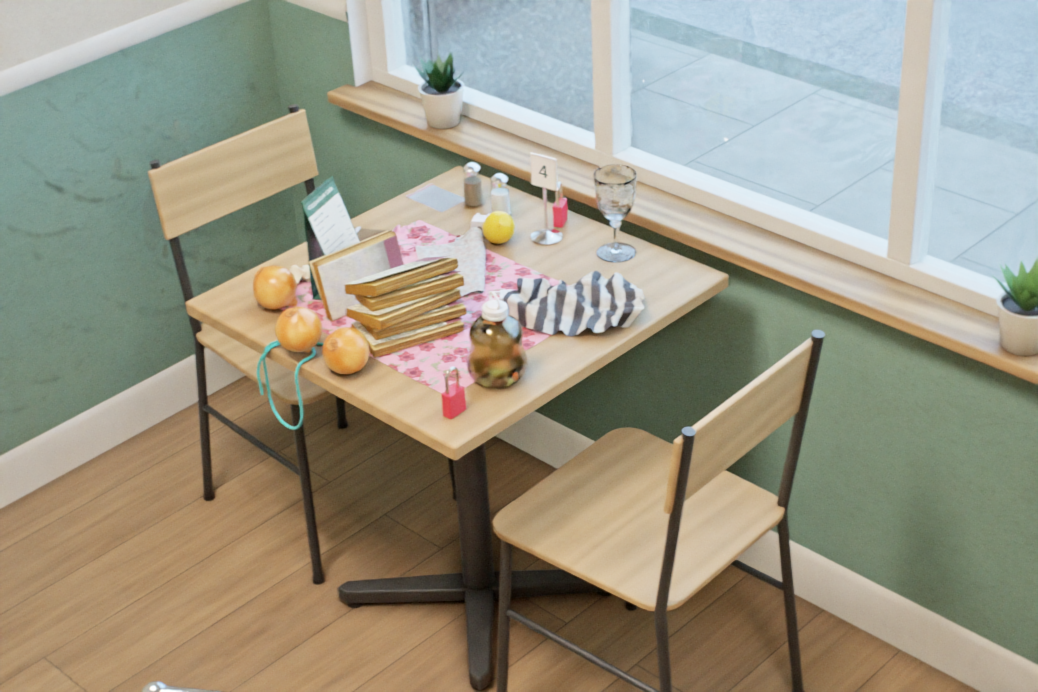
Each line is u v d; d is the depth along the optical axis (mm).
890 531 3275
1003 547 3093
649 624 3482
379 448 4027
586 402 3759
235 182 3591
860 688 3304
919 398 3081
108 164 3789
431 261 2993
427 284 2984
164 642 3505
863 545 3343
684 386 3511
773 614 3489
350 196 4051
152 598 3620
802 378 2861
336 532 3775
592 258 3240
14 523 3855
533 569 3640
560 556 2966
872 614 3401
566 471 3166
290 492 3902
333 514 3828
